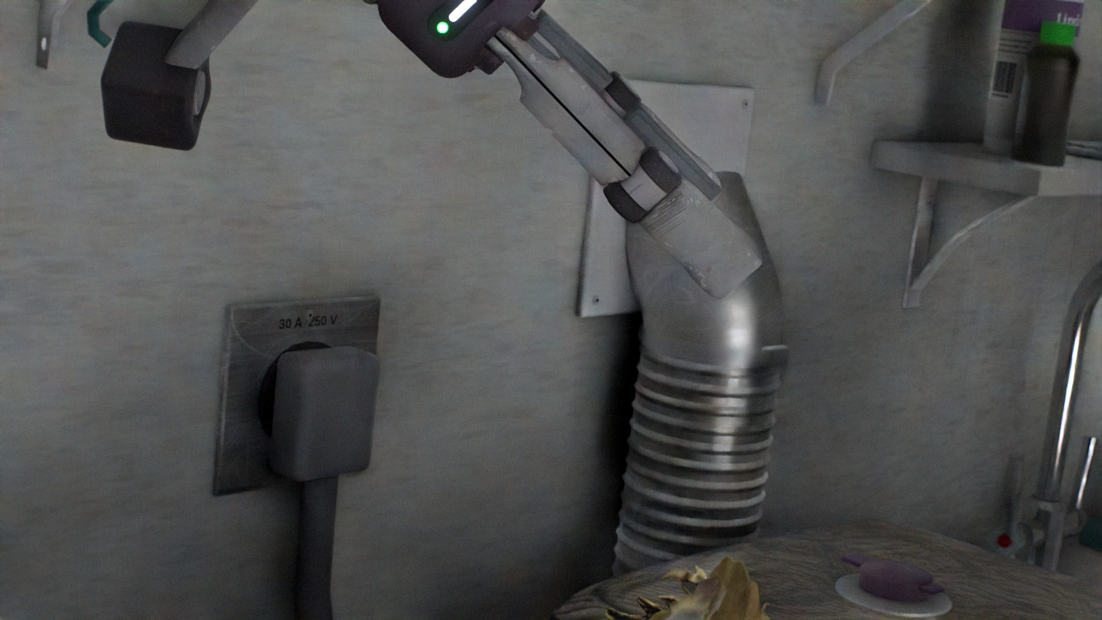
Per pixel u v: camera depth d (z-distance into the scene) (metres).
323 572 1.066
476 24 0.414
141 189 0.965
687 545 1.247
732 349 1.219
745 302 1.225
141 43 0.452
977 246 1.649
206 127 0.988
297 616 1.075
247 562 1.076
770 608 1.037
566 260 1.232
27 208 0.917
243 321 1.028
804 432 1.499
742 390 1.230
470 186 1.149
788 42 1.369
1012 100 1.465
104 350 0.969
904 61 1.494
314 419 1.030
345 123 1.061
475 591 1.234
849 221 1.483
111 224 0.956
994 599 1.099
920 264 1.575
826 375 1.506
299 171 1.043
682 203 0.439
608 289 1.259
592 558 1.322
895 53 1.481
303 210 1.051
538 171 1.193
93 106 0.933
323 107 1.046
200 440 1.030
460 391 1.181
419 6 0.410
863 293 1.522
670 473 1.244
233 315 1.022
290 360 1.032
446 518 1.197
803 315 1.461
